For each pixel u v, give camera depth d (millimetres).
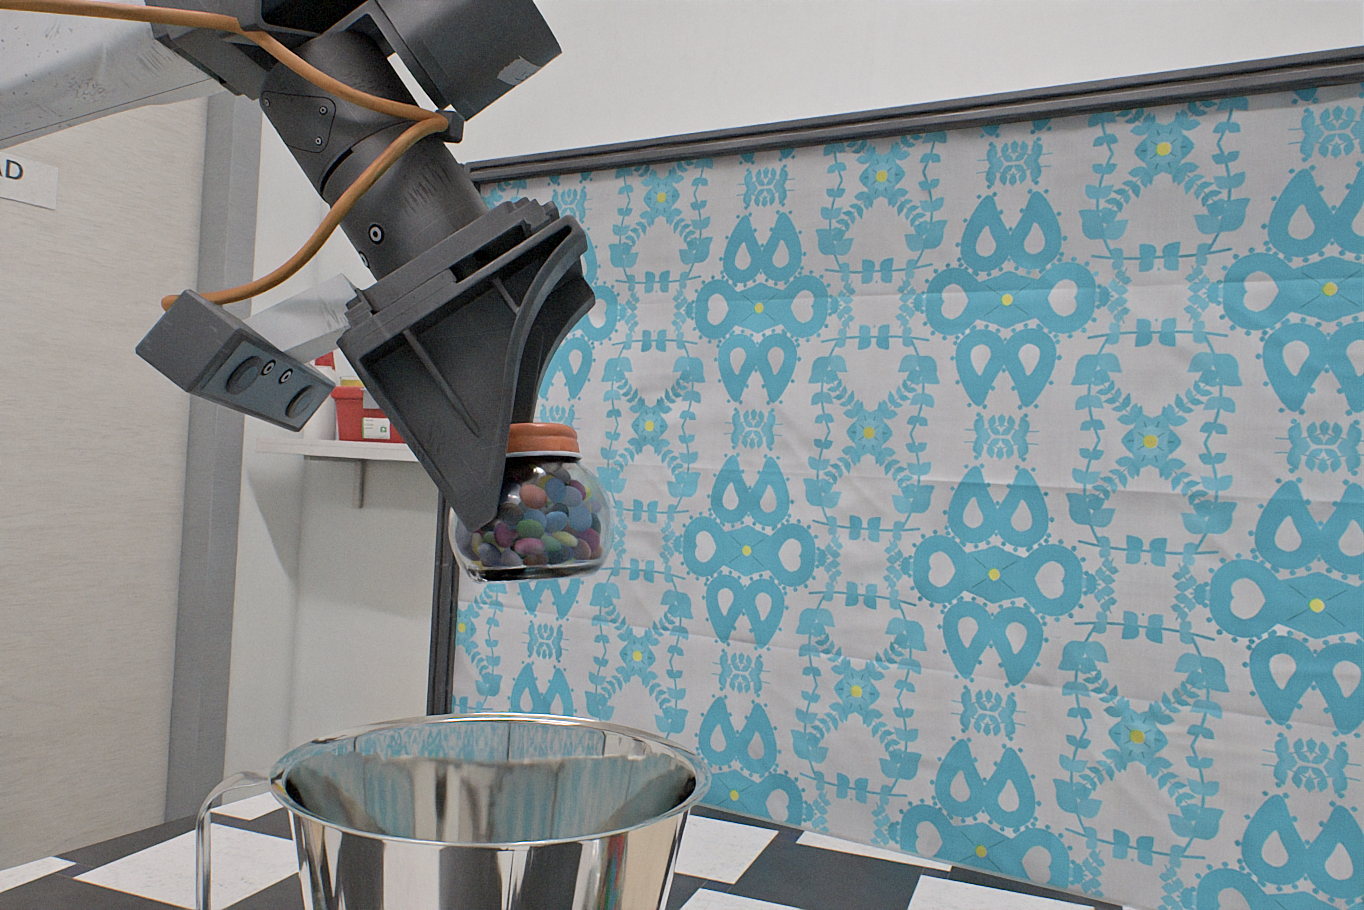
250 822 864
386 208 417
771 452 944
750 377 958
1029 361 834
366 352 381
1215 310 770
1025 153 843
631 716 1007
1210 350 770
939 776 857
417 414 398
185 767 2292
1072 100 807
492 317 402
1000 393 845
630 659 1010
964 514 855
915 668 870
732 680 954
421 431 398
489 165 1099
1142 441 791
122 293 2191
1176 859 768
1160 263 789
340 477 2460
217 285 2304
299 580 2513
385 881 348
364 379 381
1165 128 791
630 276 1028
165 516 2297
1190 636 769
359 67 426
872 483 895
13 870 745
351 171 419
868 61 1865
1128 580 792
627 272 1030
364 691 2395
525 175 1089
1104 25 1674
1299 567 737
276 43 401
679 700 981
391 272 422
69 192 2086
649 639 1000
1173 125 789
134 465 2229
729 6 2006
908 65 1829
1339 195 734
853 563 901
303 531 2513
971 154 864
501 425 398
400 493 2366
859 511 900
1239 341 761
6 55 437
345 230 434
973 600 849
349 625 2427
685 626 981
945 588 861
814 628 916
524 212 409
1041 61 1719
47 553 2075
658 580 998
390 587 2369
